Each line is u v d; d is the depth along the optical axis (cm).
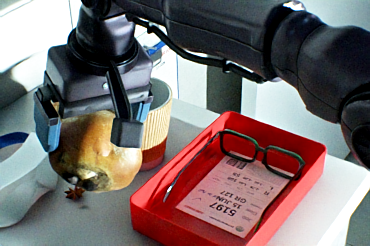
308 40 43.3
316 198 91.9
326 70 41.5
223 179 94.3
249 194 91.6
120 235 86.9
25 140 99.1
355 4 194.2
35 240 86.5
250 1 46.9
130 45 63.2
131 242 85.8
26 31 104.5
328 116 43.4
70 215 90.1
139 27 135.0
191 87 163.4
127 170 70.7
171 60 150.1
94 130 69.8
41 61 115.8
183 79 158.9
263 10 45.3
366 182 95.5
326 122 208.1
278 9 44.9
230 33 47.6
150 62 66.4
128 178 71.4
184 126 106.2
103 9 58.4
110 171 69.5
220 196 91.4
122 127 58.7
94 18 60.2
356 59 40.7
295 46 43.6
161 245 85.3
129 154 70.7
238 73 49.7
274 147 93.1
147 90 68.9
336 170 96.6
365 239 209.1
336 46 41.5
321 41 42.4
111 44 61.4
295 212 89.7
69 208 91.3
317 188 93.6
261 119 163.3
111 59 62.6
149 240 86.1
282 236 86.2
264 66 46.0
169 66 150.2
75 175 69.9
